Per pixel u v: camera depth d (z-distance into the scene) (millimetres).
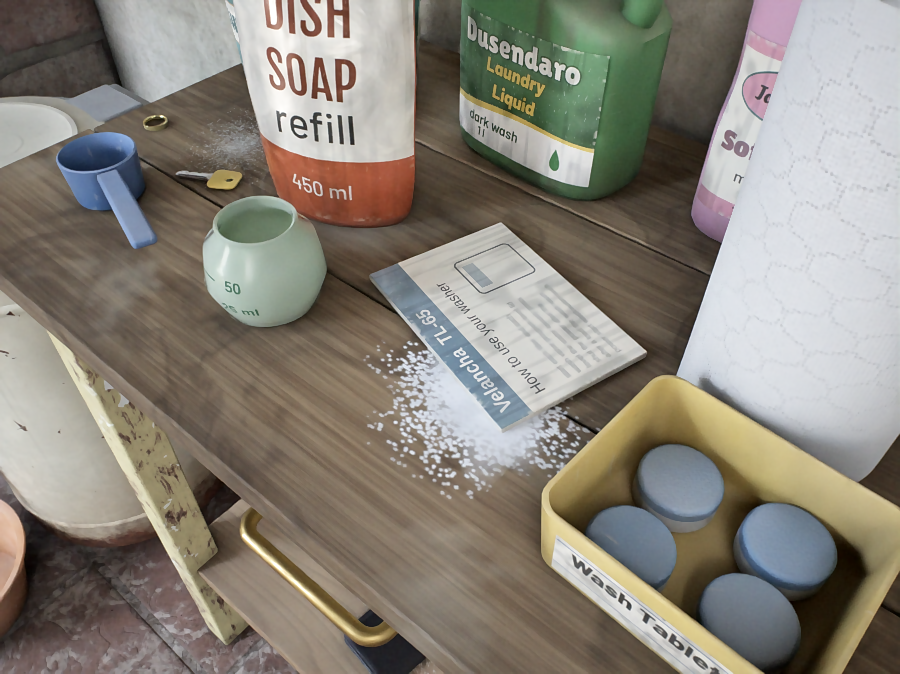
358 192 495
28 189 553
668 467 354
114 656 1049
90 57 1200
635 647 317
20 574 1058
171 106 641
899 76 232
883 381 309
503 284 472
